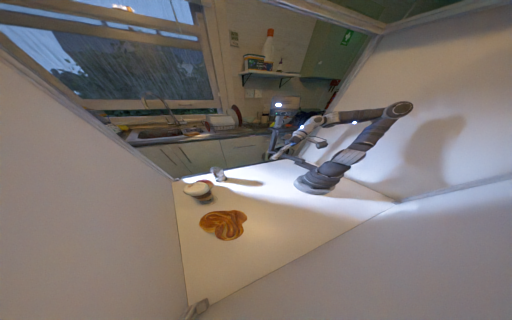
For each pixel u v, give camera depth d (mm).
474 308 78
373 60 349
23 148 138
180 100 1029
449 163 332
